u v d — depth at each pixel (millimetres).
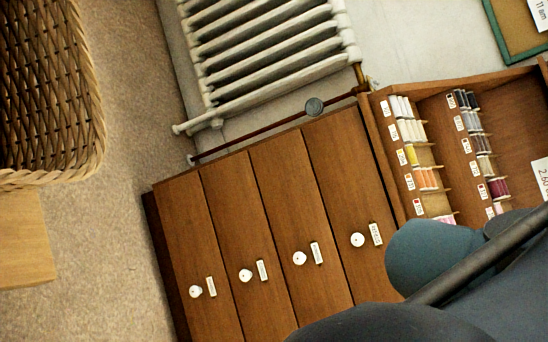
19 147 713
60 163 675
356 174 1798
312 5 2315
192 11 2506
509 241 63
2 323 1557
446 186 1911
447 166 1912
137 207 2130
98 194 1991
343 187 1812
